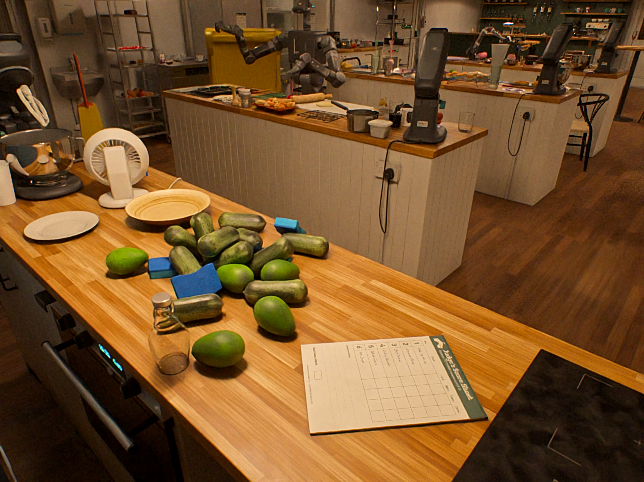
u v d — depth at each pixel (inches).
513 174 154.12
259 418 28.91
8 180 58.38
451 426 28.52
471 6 448.79
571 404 30.02
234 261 42.10
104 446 55.85
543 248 126.29
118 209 58.40
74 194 62.88
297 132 107.13
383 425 28.28
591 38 331.44
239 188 131.30
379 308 39.69
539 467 25.85
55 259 46.73
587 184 173.54
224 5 210.66
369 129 95.39
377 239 101.71
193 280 39.49
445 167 91.08
